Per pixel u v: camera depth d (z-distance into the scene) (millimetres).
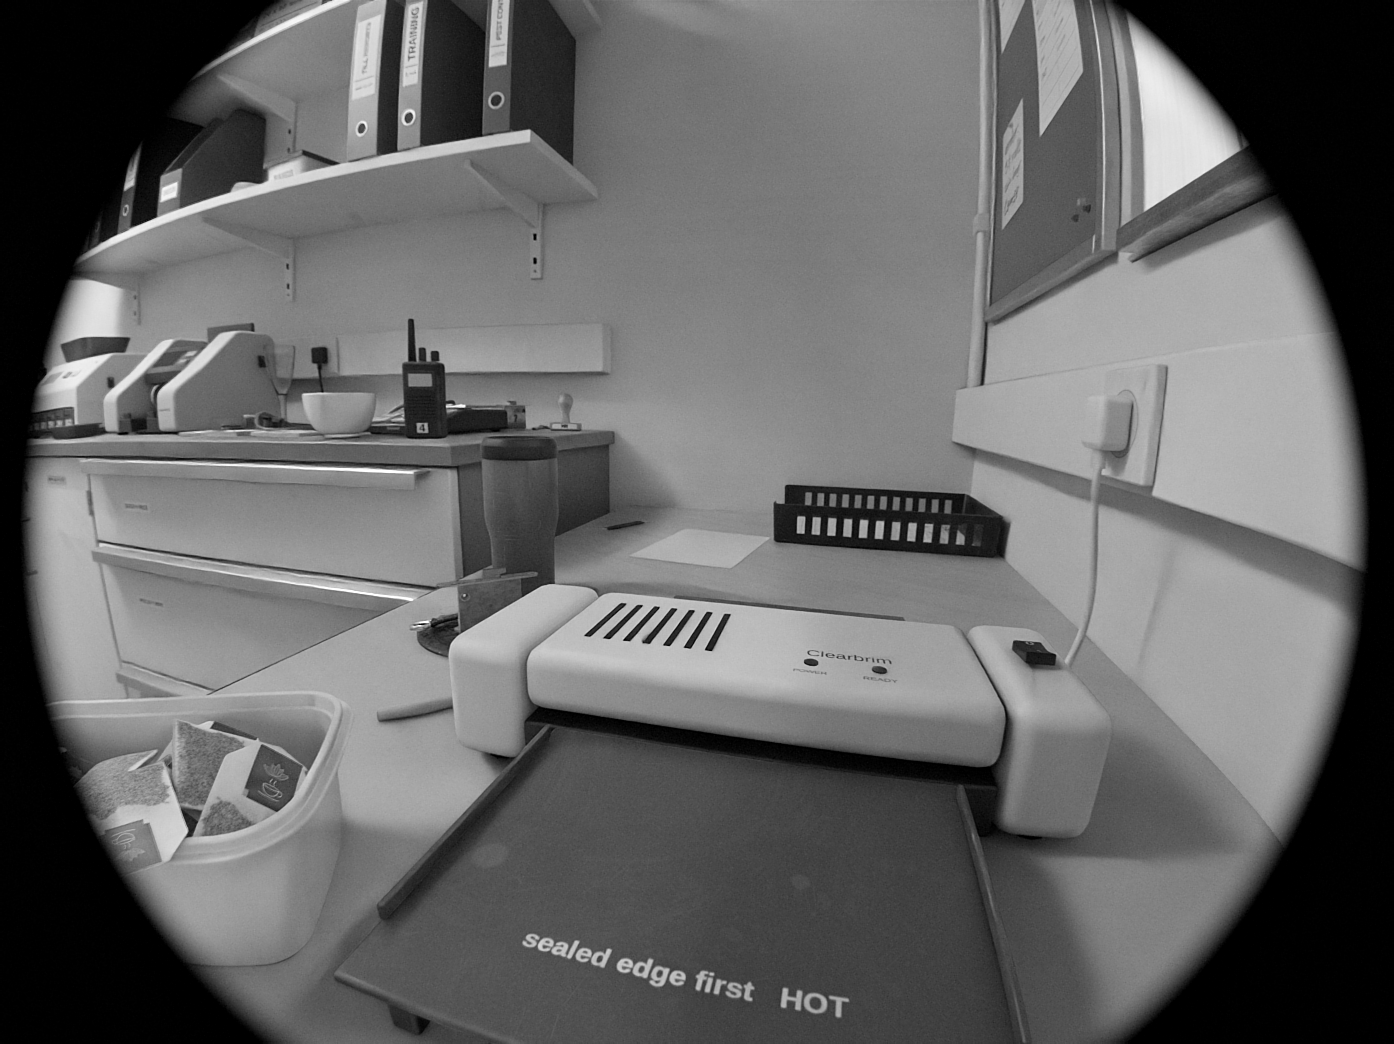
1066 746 253
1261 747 289
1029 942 216
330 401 807
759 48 1041
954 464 1110
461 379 1322
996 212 934
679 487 1248
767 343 1149
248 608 884
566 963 174
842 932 188
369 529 791
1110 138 494
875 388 1118
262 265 1401
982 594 686
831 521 1102
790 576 747
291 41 1009
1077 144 575
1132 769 332
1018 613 620
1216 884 229
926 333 1077
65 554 1020
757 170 1090
